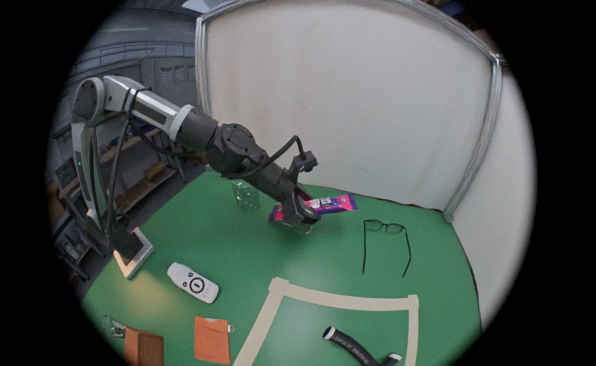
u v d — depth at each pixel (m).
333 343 0.135
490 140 0.153
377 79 0.283
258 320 0.174
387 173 0.411
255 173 0.207
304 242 0.329
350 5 0.174
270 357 0.114
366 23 0.197
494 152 0.139
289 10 0.225
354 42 0.243
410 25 0.145
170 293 0.174
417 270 0.227
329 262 0.283
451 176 0.315
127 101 0.089
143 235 0.256
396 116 0.314
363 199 0.464
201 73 0.377
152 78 1.210
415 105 0.272
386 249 0.296
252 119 0.469
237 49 0.331
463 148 0.249
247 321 0.170
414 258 0.257
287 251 0.307
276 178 0.237
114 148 0.764
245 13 0.246
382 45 0.222
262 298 0.213
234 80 0.399
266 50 0.318
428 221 0.355
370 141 0.383
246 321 0.169
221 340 0.124
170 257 0.245
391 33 0.189
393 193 0.442
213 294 0.190
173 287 0.188
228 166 0.212
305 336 0.151
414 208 0.416
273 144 0.488
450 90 0.192
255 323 0.168
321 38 0.261
